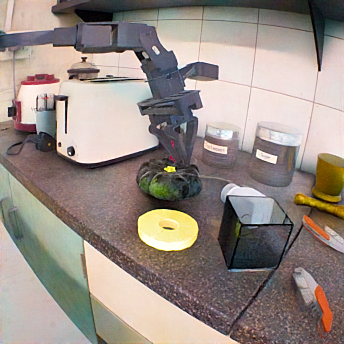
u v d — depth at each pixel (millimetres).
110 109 608
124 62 1108
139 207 504
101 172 625
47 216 565
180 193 484
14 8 837
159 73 419
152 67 404
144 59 411
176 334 382
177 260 381
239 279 352
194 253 398
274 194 601
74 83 587
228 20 779
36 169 606
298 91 711
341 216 500
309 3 452
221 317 296
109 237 414
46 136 689
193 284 340
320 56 609
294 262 386
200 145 874
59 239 555
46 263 667
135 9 980
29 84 797
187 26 877
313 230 457
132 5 893
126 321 470
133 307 436
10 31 849
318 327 264
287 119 756
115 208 492
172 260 380
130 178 610
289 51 691
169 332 392
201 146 866
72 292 603
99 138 614
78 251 508
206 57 869
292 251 412
